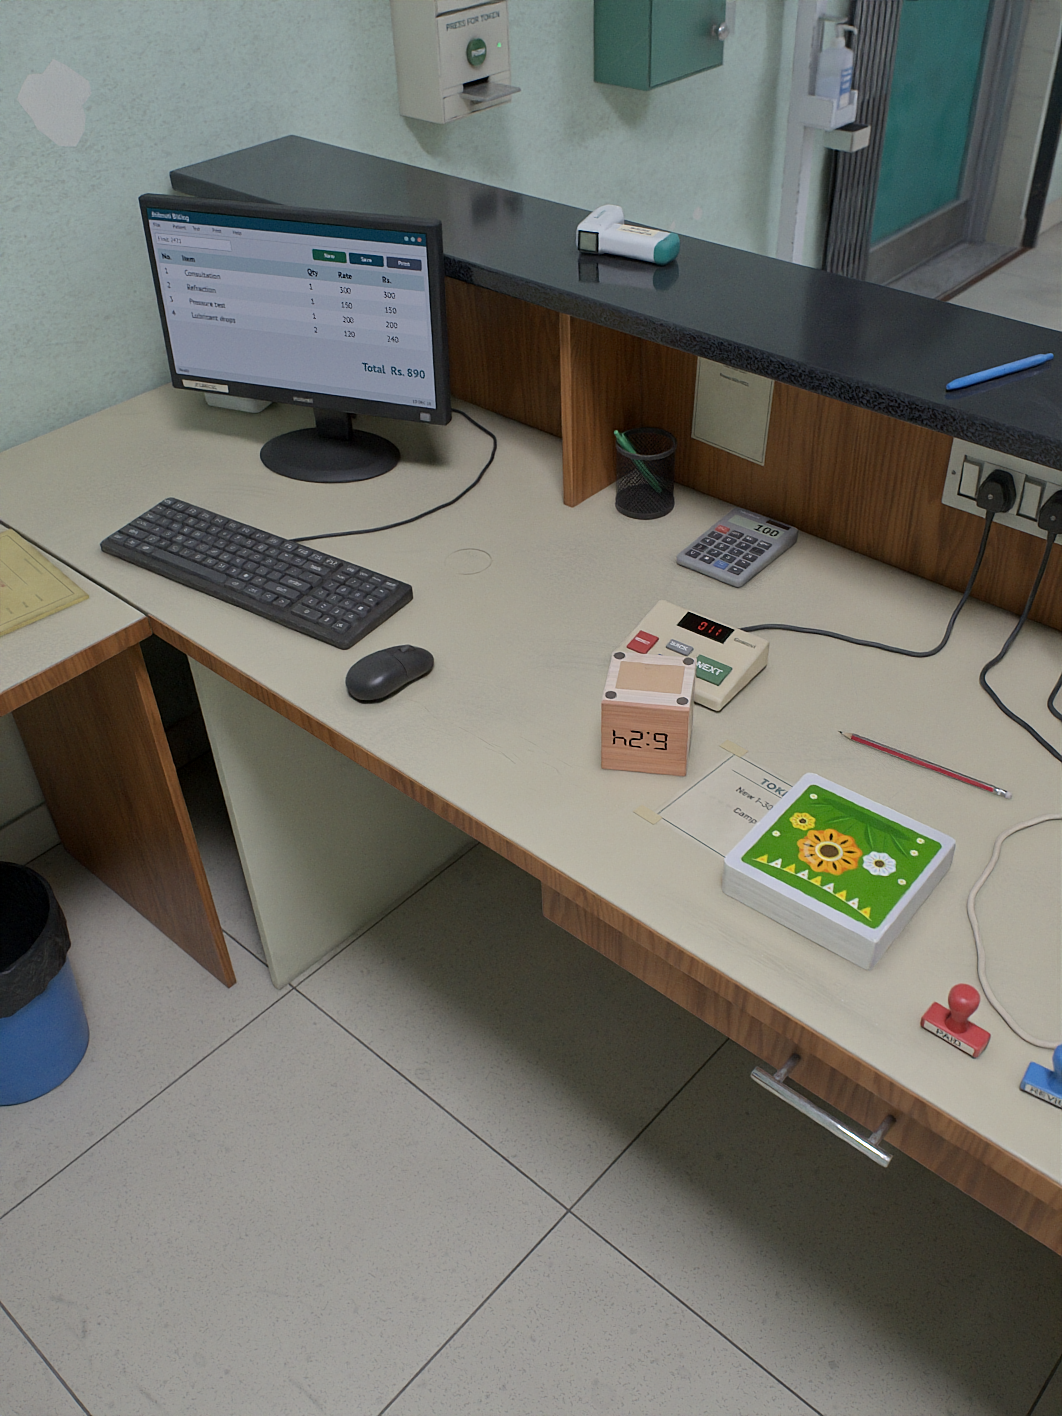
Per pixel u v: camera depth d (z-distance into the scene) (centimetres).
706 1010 120.8
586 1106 190.5
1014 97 431.5
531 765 135.7
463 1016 203.9
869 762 134.3
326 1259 173.4
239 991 209.2
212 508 179.9
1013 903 118.6
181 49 192.6
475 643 153.0
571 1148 185.2
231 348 179.4
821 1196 178.1
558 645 152.1
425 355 169.4
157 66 190.9
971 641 150.1
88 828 218.2
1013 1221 105.2
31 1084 191.6
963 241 463.0
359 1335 165.3
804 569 163.1
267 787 186.2
